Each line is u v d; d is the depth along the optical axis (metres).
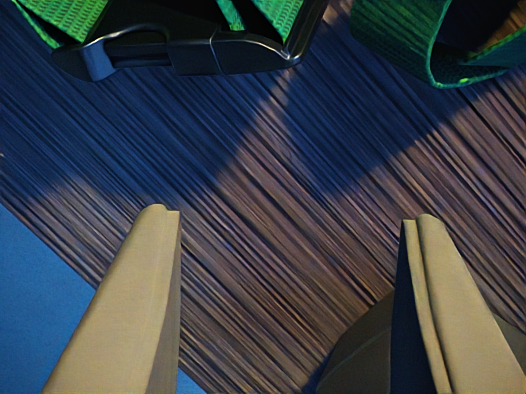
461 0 0.358
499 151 0.391
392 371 0.107
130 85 0.416
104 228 0.469
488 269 0.427
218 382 0.514
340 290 0.455
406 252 0.100
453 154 0.397
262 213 0.440
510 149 0.389
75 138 0.441
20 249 1.600
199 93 0.410
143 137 0.431
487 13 0.358
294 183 0.425
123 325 0.089
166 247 0.098
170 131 0.425
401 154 0.403
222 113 0.413
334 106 0.397
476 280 0.432
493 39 0.363
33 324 1.702
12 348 1.754
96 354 0.086
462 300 0.093
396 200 0.417
